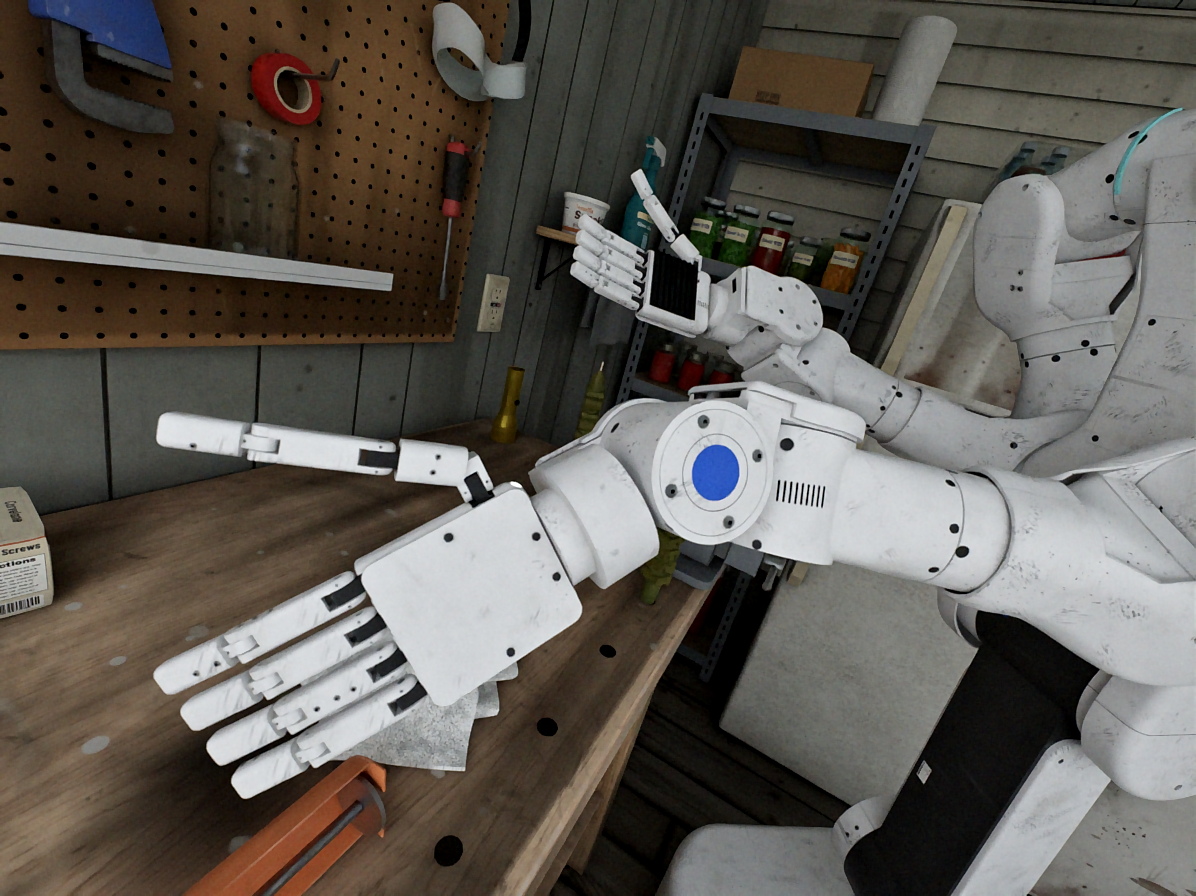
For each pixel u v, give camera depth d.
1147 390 0.439
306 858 0.288
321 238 0.647
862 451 0.315
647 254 0.577
